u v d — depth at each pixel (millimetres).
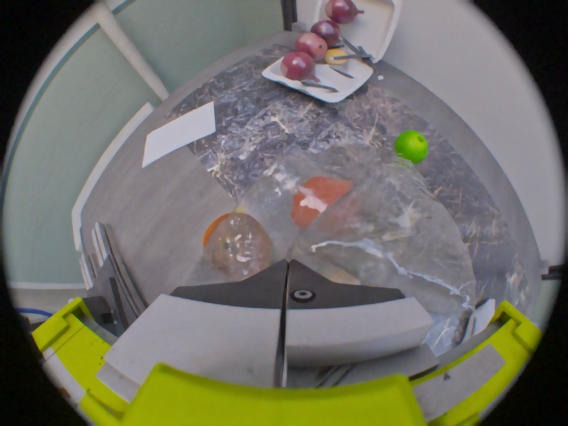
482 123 210
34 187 234
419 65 253
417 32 176
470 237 205
